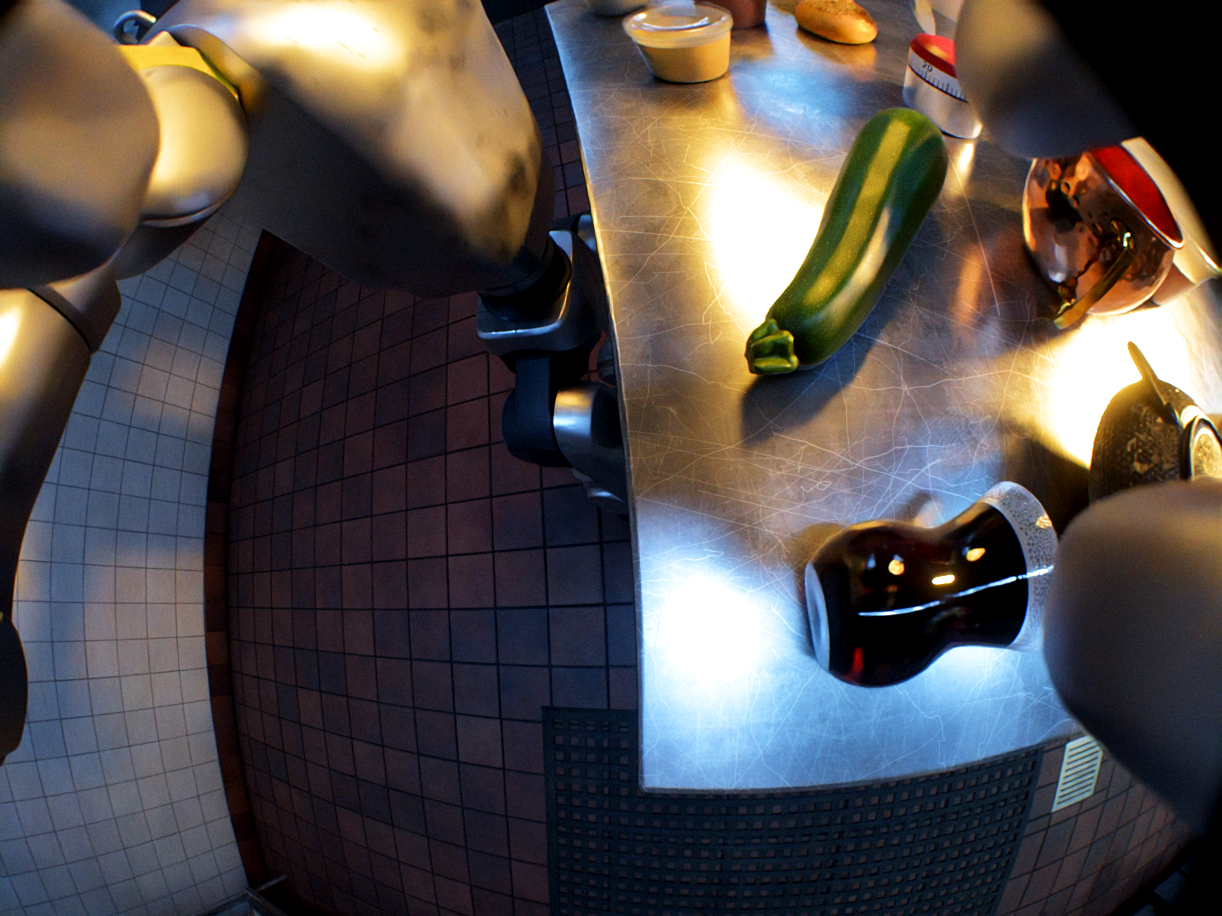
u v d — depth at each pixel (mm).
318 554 1542
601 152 205
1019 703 103
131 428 1371
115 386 1273
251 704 1707
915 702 129
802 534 157
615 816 1026
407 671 1331
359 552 1450
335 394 1581
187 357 1616
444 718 1264
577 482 1148
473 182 184
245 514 1796
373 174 148
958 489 127
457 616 1268
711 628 170
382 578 1398
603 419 419
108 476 1277
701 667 170
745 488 168
